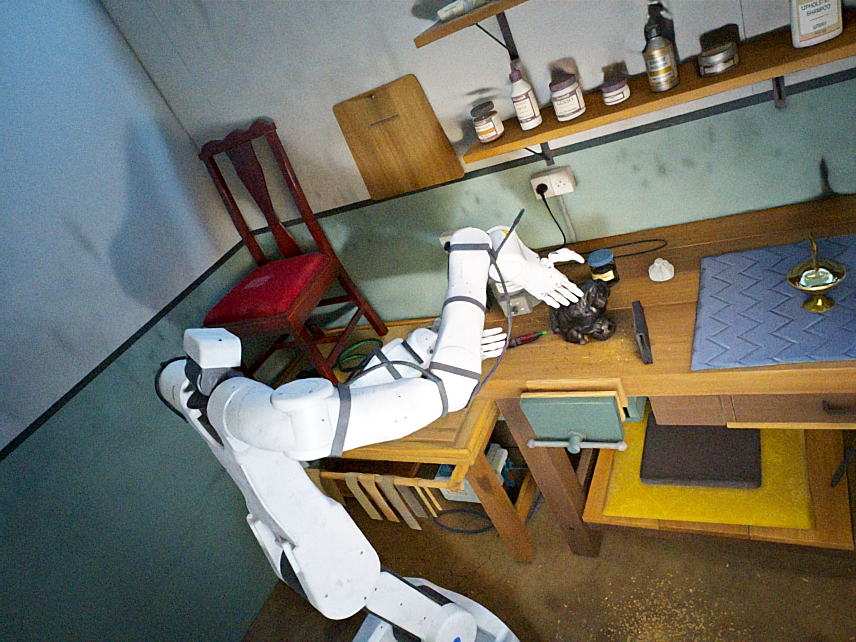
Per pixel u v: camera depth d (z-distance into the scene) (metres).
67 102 1.904
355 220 2.215
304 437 0.868
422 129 1.839
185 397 1.068
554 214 1.861
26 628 1.697
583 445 1.344
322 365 2.050
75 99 1.926
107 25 2.034
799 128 1.436
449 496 2.363
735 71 1.256
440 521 2.342
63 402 1.825
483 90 1.689
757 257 1.427
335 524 1.135
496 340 1.507
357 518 2.554
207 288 2.284
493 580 2.031
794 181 1.519
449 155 1.861
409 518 1.904
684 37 1.407
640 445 1.908
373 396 0.920
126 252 2.029
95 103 1.979
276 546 1.226
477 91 1.698
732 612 1.634
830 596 1.564
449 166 1.888
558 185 1.747
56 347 1.821
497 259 1.157
